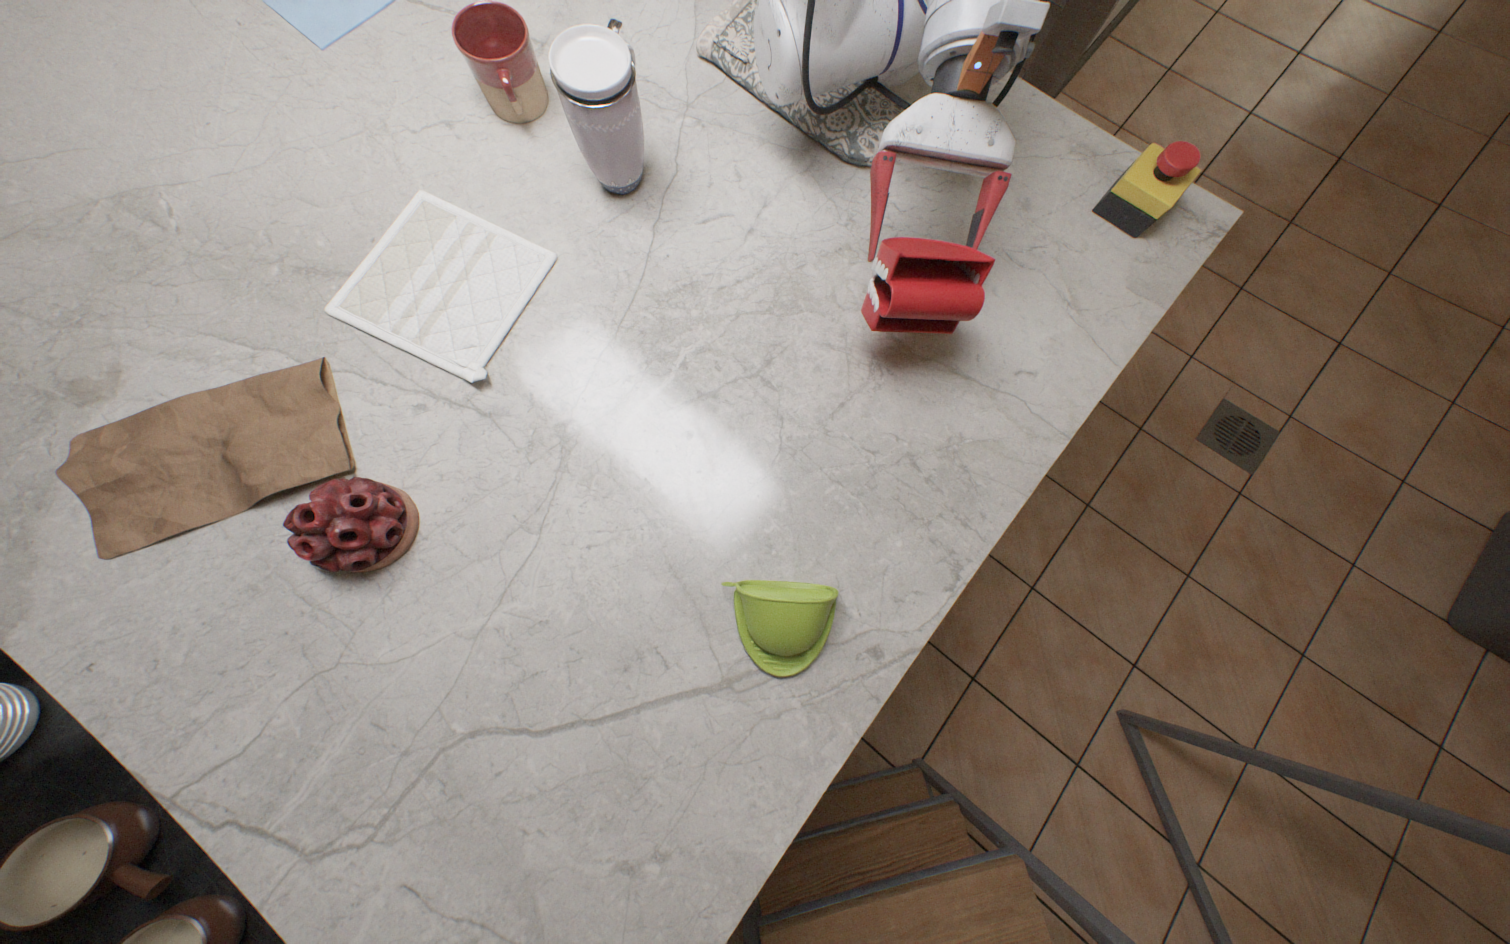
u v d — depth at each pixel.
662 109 0.706
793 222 0.670
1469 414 1.548
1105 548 1.416
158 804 0.753
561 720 0.514
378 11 0.721
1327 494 1.476
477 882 0.481
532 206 0.661
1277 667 1.357
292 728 0.506
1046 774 1.272
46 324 0.597
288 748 0.502
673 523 0.567
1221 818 1.270
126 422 0.572
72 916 0.723
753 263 0.653
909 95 0.727
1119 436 1.499
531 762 0.505
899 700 1.299
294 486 0.546
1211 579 1.406
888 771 1.224
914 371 0.624
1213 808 1.272
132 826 0.709
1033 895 0.796
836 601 0.552
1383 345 1.596
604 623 0.538
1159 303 0.658
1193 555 1.420
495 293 0.622
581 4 0.743
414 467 0.572
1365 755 1.316
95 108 0.665
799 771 0.511
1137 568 1.406
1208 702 1.329
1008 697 1.311
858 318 0.639
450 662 0.524
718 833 0.496
